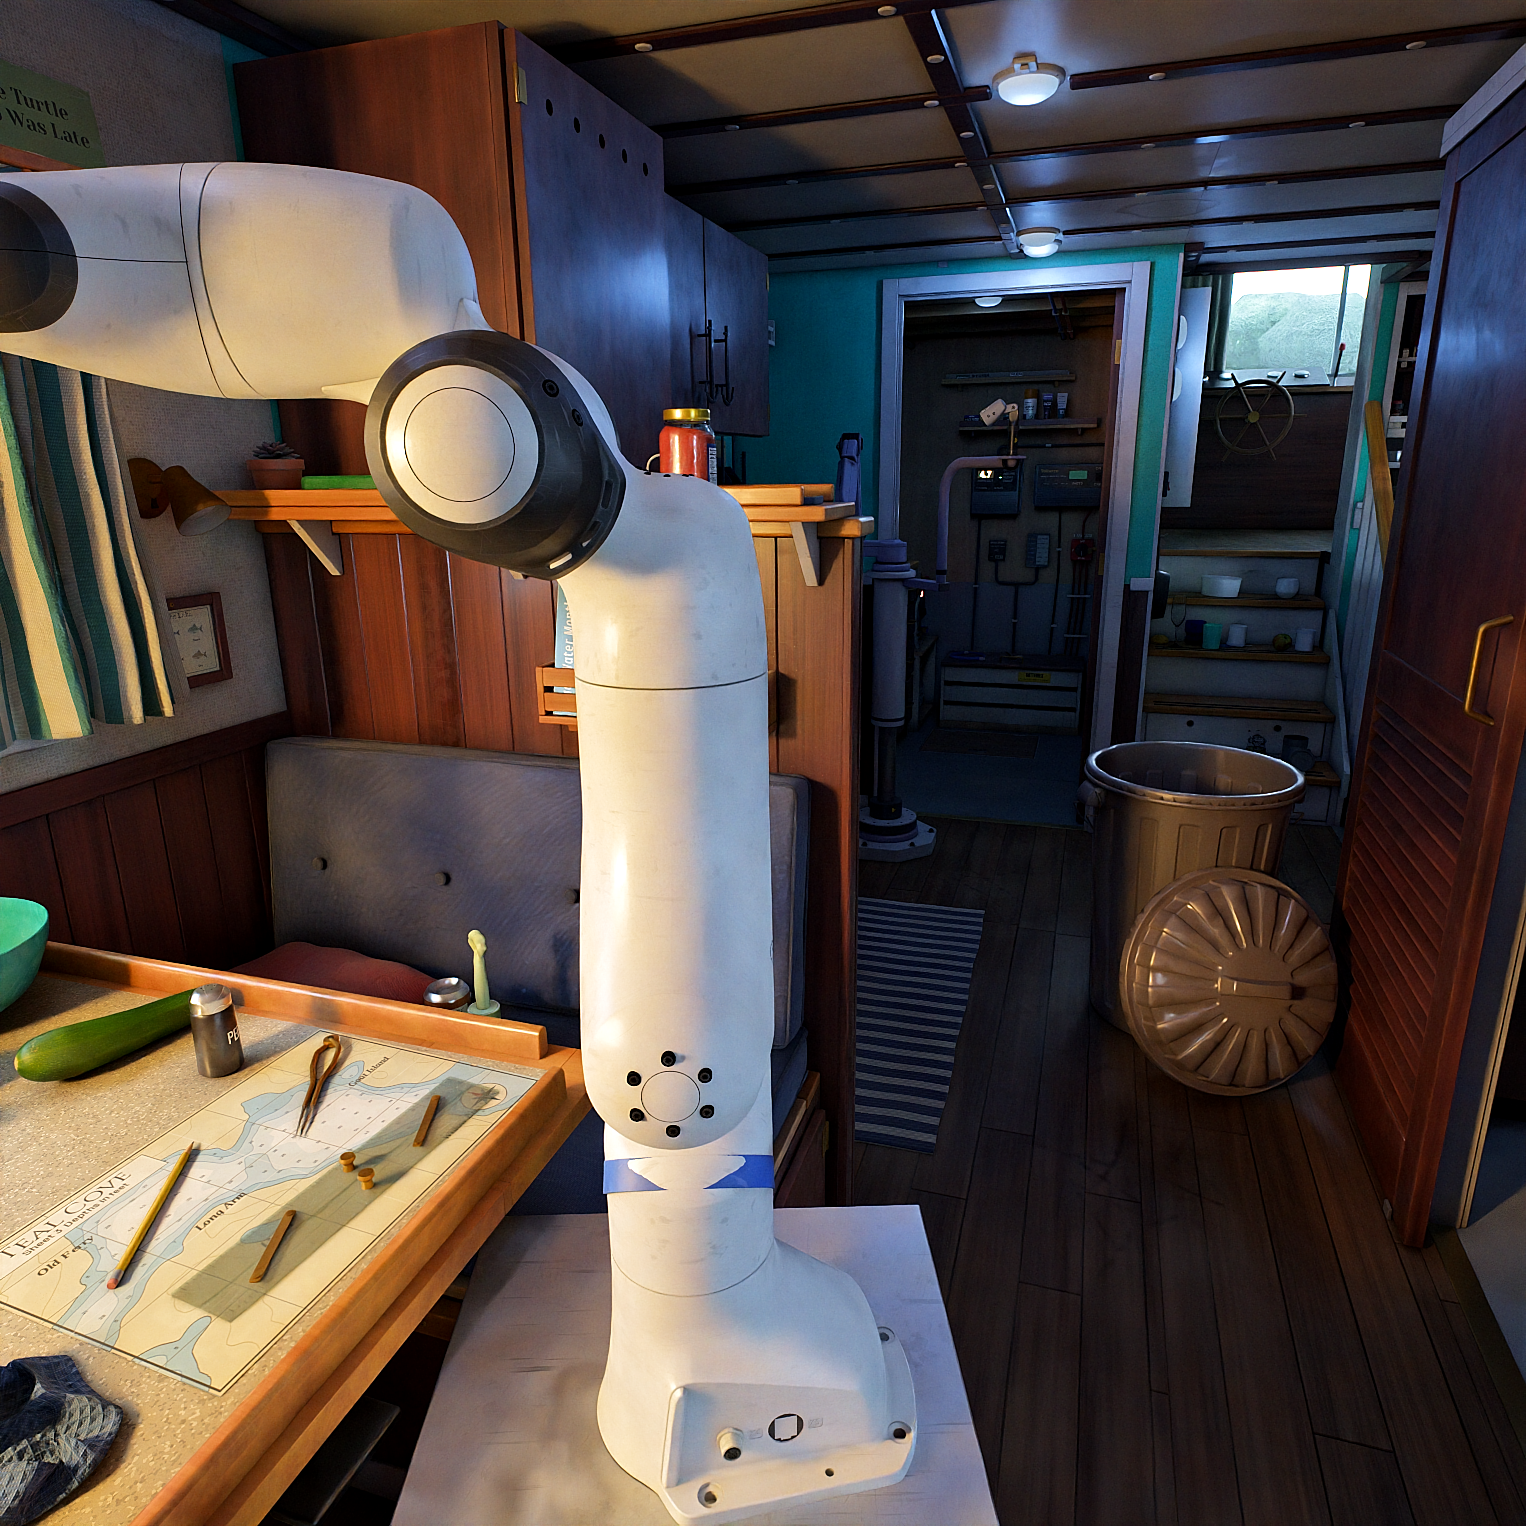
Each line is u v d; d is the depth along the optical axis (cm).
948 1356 75.8
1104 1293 167.9
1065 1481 136.9
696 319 252.2
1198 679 427.1
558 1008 160.2
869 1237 87.6
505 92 146.3
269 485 159.7
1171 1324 161.7
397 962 158.4
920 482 545.9
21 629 123.5
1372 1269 172.2
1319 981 214.5
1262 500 588.9
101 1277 75.9
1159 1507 133.3
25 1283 75.4
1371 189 261.2
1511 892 164.3
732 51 170.3
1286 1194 190.1
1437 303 198.1
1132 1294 167.6
